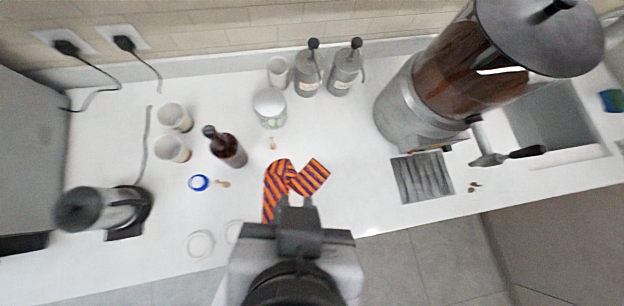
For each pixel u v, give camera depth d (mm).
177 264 590
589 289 1079
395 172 713
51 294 550
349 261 146
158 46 609
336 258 147
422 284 1472
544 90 973
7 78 516
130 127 682
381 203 681
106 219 482
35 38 522
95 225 464
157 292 1337
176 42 607
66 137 657
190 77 745
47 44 543
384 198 686
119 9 490
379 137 742
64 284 558
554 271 1214
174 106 638
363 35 712
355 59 639
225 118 715
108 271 573
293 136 718
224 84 748
